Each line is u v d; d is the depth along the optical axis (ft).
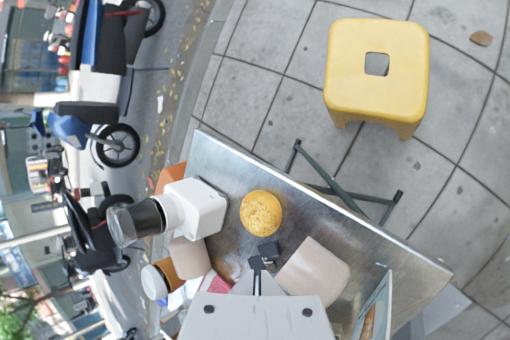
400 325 0.722
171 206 1.021
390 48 1.167
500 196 1.380
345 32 1.317
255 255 1.167
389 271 0.729
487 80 1.319
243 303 0.332
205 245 1.338
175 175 2.830
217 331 0.260
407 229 2.127
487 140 1.443
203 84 3.654
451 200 1.784
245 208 1.011
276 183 1.025
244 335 0.257
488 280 1.428
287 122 2.861
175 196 1.089
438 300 1.833
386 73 2.048
